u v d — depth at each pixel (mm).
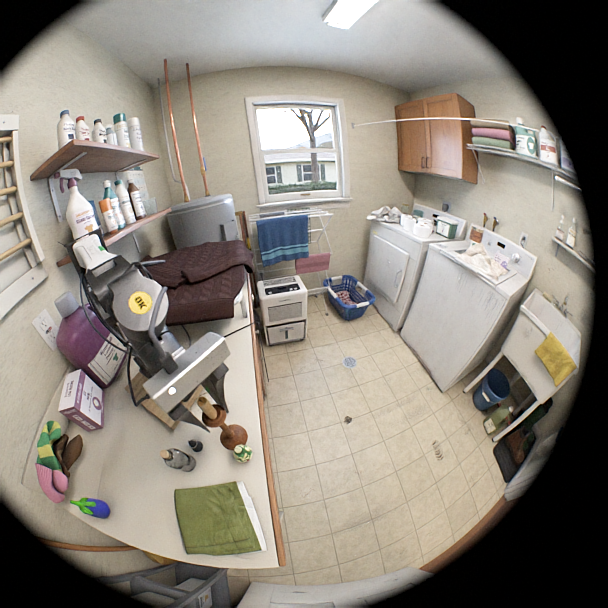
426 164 1063
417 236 1111
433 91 701
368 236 1892
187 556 87
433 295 1018
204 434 325
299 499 611
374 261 1672
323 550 301
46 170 264
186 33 409
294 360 1484
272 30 487
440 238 1054
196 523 147
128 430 317
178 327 645
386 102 1101
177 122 1163
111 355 457
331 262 2020
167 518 154
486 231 775
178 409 166
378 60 635
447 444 566
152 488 206
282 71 985
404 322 1447
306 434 958
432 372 1010
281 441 944
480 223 886
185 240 1194
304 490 654
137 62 522
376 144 1366
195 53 640
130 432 313
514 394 446
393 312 1506
